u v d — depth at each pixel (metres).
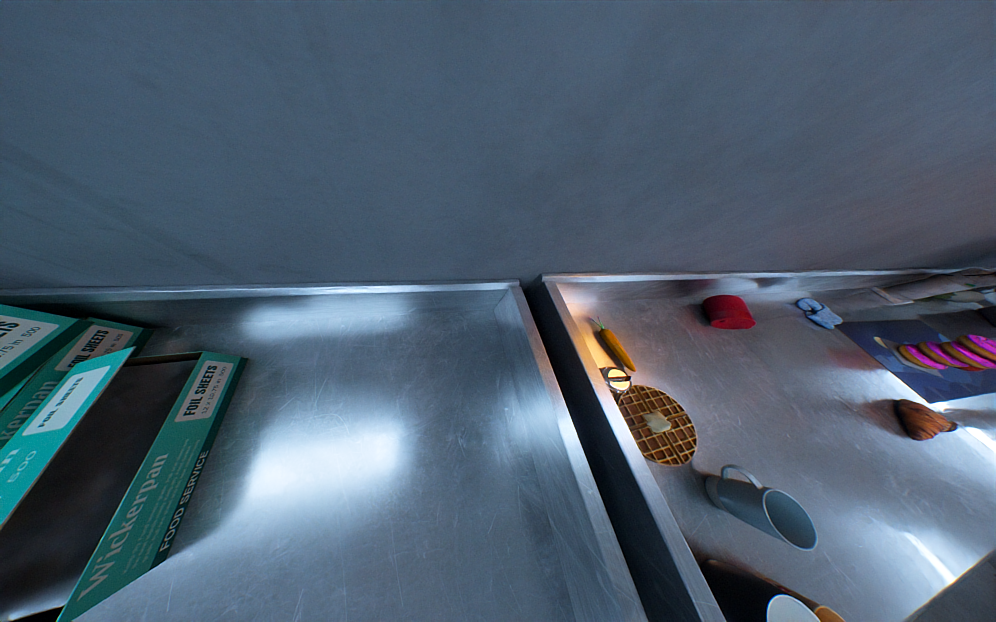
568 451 0.290
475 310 0.574
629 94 0.175
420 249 0.333
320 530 0.304
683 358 0.577
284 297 0.374
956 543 0.418
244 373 0.401
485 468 0.376
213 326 0.441
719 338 0.645
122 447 0.278
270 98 0.150
